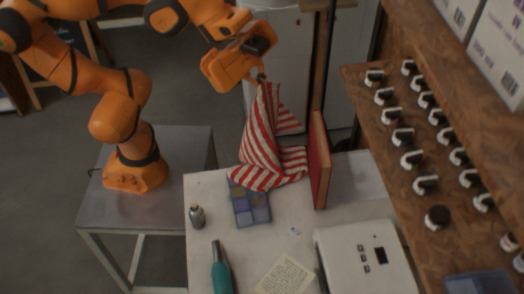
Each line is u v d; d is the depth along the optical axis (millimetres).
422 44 610
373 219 1094
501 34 522
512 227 442
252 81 1016
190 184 1272
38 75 2582
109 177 1469
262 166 1235
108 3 1017
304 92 2280
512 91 519
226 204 1227
